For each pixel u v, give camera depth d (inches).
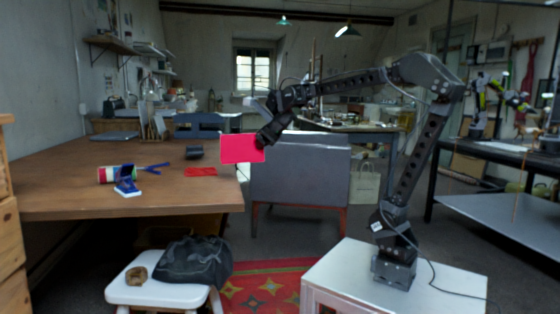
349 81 34.47
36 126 65.37
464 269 79.81
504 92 87.59
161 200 38.15
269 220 107.27
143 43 131.48
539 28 134.62
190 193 40.95
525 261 84.36
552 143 68.26
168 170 52.21
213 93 263.47
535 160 70.06
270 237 94.84
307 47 256.12
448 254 87.14
